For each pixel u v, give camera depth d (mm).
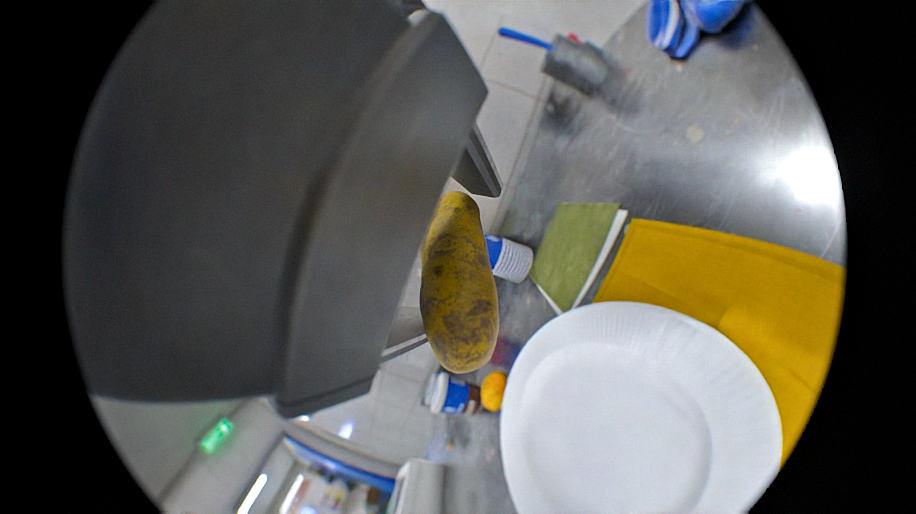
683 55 68
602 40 333
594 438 101
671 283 103
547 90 417
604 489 61
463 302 64
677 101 98
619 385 110
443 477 314
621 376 112
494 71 412
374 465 1060
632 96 171
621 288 157
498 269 409
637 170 164
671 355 72
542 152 444
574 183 310
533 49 379
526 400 207
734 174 53
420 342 78
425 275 79
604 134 238
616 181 200
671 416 57
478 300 65
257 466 562
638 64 148
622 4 247
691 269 88
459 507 193
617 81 203
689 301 83
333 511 1240
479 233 84
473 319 62
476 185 91
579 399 142
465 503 190
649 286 124
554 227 342
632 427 79
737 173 50
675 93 98
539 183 467
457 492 230
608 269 184
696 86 70
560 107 404
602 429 100
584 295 211
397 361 697
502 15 345
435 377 480
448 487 268
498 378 300
